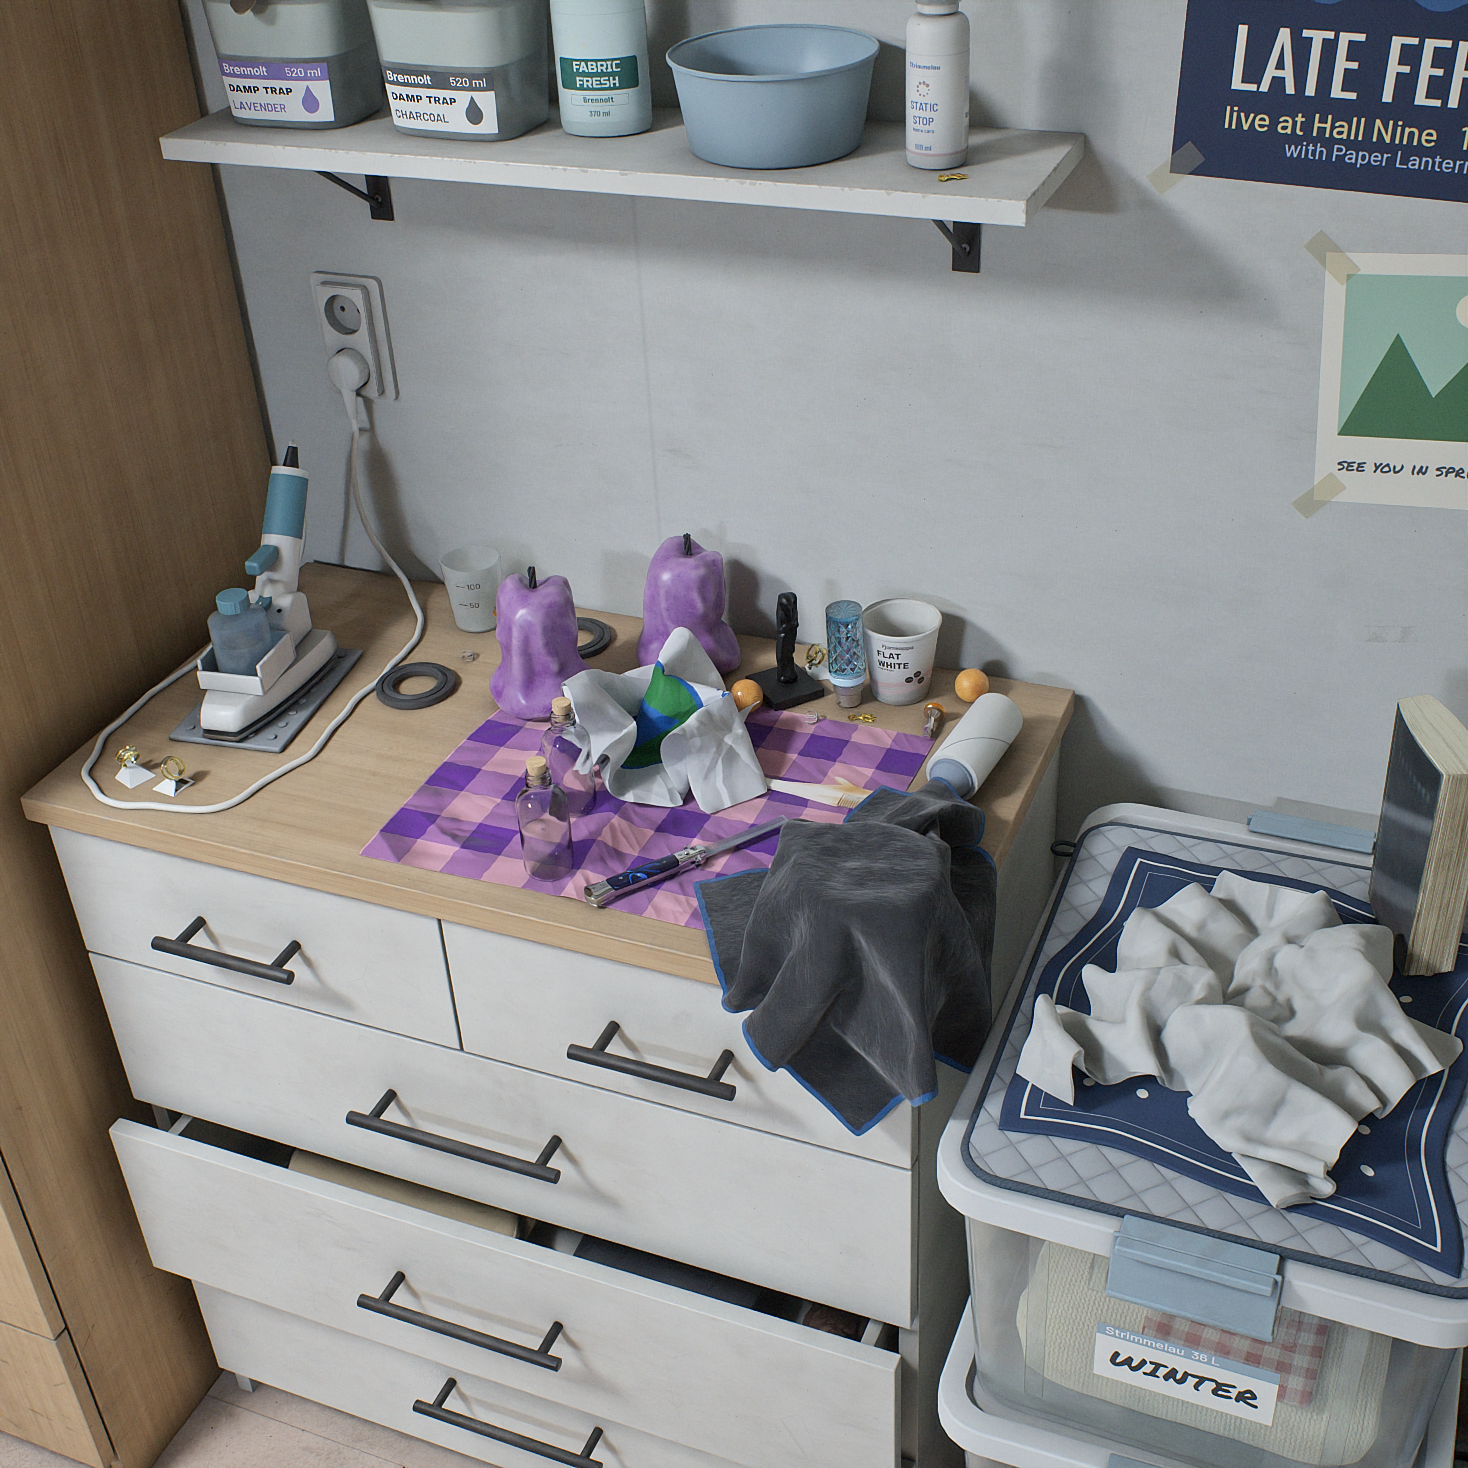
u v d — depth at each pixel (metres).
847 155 1.353
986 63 1.376
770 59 1.416
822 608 1.695
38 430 1.537
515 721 1.621
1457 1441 1.657
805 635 1.719
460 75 1.400
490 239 1.623
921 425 1.557
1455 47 1.247
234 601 1.587
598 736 1.530
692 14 1.443
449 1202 1.802
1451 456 1.396
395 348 1.726
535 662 1.595
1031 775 1.516
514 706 1.605
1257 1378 1.248
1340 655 1.520
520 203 1.592
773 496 1.651
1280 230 1.357
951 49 1.264
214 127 1.509
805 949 1.289
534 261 1.618
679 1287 1.673
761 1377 1.540
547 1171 1.503
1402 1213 1.190
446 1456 1.947
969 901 1.379
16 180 1.466
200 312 1.704
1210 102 1.327
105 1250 1.814
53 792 1.566
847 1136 1.401
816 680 1.655
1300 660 1.536
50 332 1.530
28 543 1.549
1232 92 1.318
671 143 1.402
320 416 1.804
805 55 1.410
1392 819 1.382
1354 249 1.344
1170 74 1.329
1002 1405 1.390
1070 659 1.622
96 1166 1.779
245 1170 1.682
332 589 1.843
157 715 1.661
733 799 1.499
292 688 1.644
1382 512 1.441
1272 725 1.579
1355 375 1.391
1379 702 1.528
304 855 1.473
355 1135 1.651
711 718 1.507
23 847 1.608
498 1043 1.503
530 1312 1.621
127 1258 1.850
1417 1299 1.142
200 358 1.715
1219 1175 1.225
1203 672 1.577
